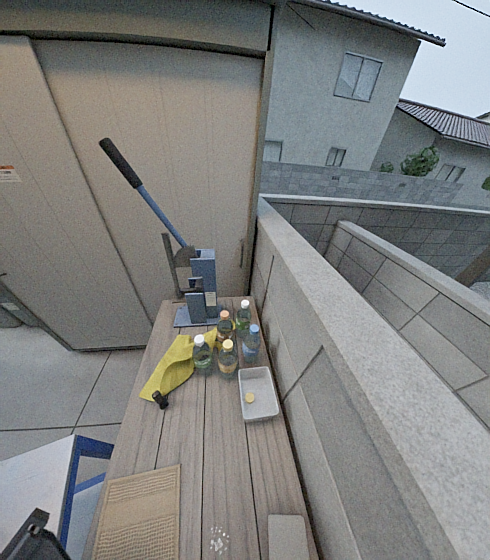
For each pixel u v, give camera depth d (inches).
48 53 17.42
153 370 24.18
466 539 4.83
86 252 33.01
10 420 39.18
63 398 44.59
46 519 6.62
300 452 17.62
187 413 20.37
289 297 19.98
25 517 12.08
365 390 8.97
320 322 13.07
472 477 6.08
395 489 7.43
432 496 5.74
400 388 8.96
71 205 27.35
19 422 39.15
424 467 6.38
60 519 12.43
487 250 40.95
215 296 28.42
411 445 6.98
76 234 30.50
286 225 29.79
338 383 11.70
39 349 54.91
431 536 5.49
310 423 15.52
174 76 20.49
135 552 12.04
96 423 41.10
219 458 17.32
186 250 22.36
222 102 22.76
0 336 57.07
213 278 25.89
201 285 27.04
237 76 21.26
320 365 13.90
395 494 7.41
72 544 20.67
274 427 19.80
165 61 19.52
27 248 30.70
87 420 41.37
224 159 27.20
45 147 22.15
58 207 27.22
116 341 53.20
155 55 19.07
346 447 10.84
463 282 46.10
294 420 19.13
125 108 21.72
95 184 26.82
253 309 35.24
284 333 21.86
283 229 28.03
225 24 17.41
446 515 5.30
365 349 10.86
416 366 10.03
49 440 37.33
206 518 13.97
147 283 41.26
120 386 48.54
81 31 16.14
